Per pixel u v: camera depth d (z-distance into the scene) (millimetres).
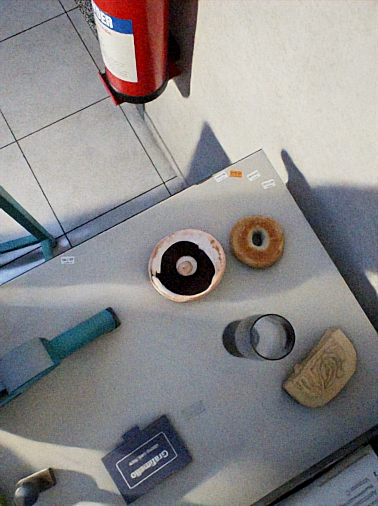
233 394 717
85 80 1798
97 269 748
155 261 716
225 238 766
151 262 717
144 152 1748
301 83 666
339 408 719
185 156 1498
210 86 995
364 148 605
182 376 719
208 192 781
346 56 549
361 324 746
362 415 718
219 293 747
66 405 704
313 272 760
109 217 1692
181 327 734
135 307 738
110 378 715
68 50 1821
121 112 1777
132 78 1002
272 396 718
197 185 783
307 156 755
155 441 686
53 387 709
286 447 704
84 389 710
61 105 1773
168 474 678
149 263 720
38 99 1775
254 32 716
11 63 1801
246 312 743
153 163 1740
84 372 715
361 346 739
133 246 757
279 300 749
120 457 680
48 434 695
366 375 730
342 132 632
